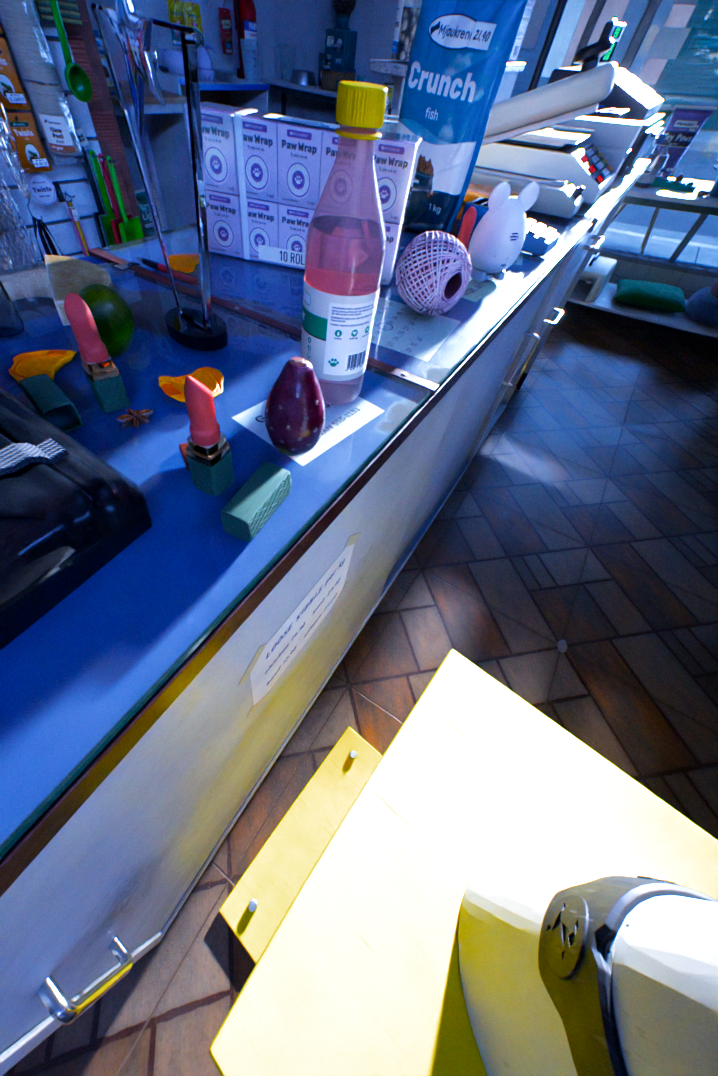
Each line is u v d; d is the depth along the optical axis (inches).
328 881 11.93
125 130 108.94
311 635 22.52
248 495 11.32
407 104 29.19
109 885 13.75
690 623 53.64
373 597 40.34
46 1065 28.40
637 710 45.74
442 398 21.36
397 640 48.87
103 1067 28.42
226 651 12.27
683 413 87.20
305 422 12.33
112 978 15.44
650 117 54.58
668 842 13.31
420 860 12.40
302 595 16.65
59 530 9.72
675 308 103.00
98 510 10.47
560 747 14.75
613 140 43.76
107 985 14.98
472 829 12.99
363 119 10.39
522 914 10.03
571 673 47.85
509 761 14.32
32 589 9.32
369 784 13.54
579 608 53.74
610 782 14.19
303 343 15.01
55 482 10.17
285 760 39.83
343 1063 10.08
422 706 15.29
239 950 31.70
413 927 11.50
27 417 11.41
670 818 13.72
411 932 11.44
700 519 66.52
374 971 10.95
